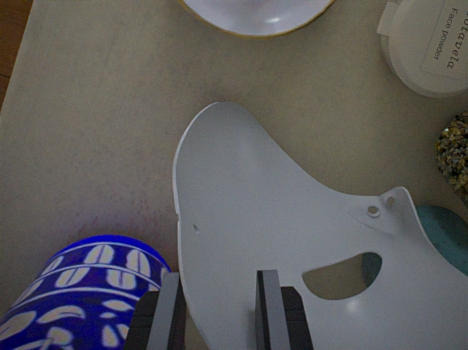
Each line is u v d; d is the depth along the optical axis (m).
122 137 0.242
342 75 0.253
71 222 0.251
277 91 0.249
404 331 0.181
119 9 0.222
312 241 0.215
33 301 0.194
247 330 0.141
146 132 0.243
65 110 0.232
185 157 0.189
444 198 0.290
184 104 0.242
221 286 0.149
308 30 0.242
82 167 0.243
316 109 0.256
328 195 0.246
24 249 0.251
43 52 0.222
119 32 0.225
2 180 0.238
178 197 0.163
